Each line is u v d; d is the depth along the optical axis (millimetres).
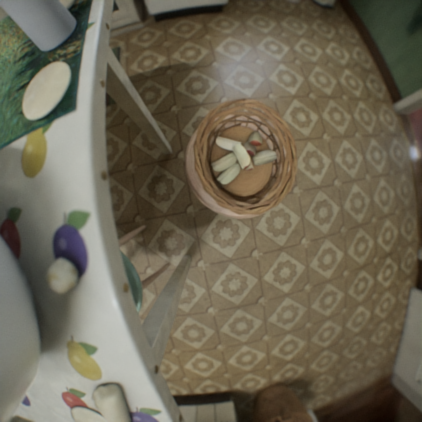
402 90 779
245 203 382
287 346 872
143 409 120
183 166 886
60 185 123
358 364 867
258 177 425
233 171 404
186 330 874
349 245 881
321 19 905
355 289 877
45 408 119
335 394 862
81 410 116
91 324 122
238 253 880
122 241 608
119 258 144
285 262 880
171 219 882
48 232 123
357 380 864
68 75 120
